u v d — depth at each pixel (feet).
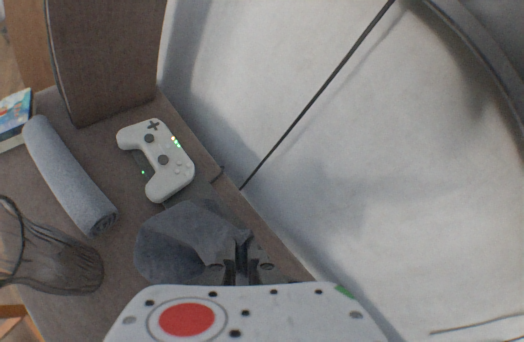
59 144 0.796
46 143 0.744
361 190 0.977
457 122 0.540
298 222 1.424
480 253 0.553
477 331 0.530
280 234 1.643
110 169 1.031
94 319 0.598
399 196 0.834
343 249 1.222
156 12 0.861
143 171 1.063
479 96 0.439
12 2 0.748
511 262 0.397
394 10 0.541
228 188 1.272
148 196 0.952
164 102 1.441
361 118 0.837
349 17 0.673
